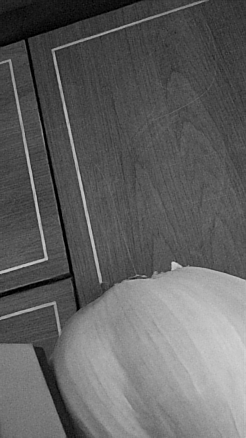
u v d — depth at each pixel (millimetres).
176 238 1430
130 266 1432
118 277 1430
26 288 1473
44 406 148
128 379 149
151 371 148
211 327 152
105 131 1523
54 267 1460
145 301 157
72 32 1606
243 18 1537
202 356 148
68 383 153
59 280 1474
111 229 1461
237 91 1493
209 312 155
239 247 1402
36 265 1469
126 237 1450
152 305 156
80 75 1572
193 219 1435
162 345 149
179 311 154
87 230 1469
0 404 146
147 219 1452
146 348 149
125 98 1536
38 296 1450
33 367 155
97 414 149
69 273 1456
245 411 149
